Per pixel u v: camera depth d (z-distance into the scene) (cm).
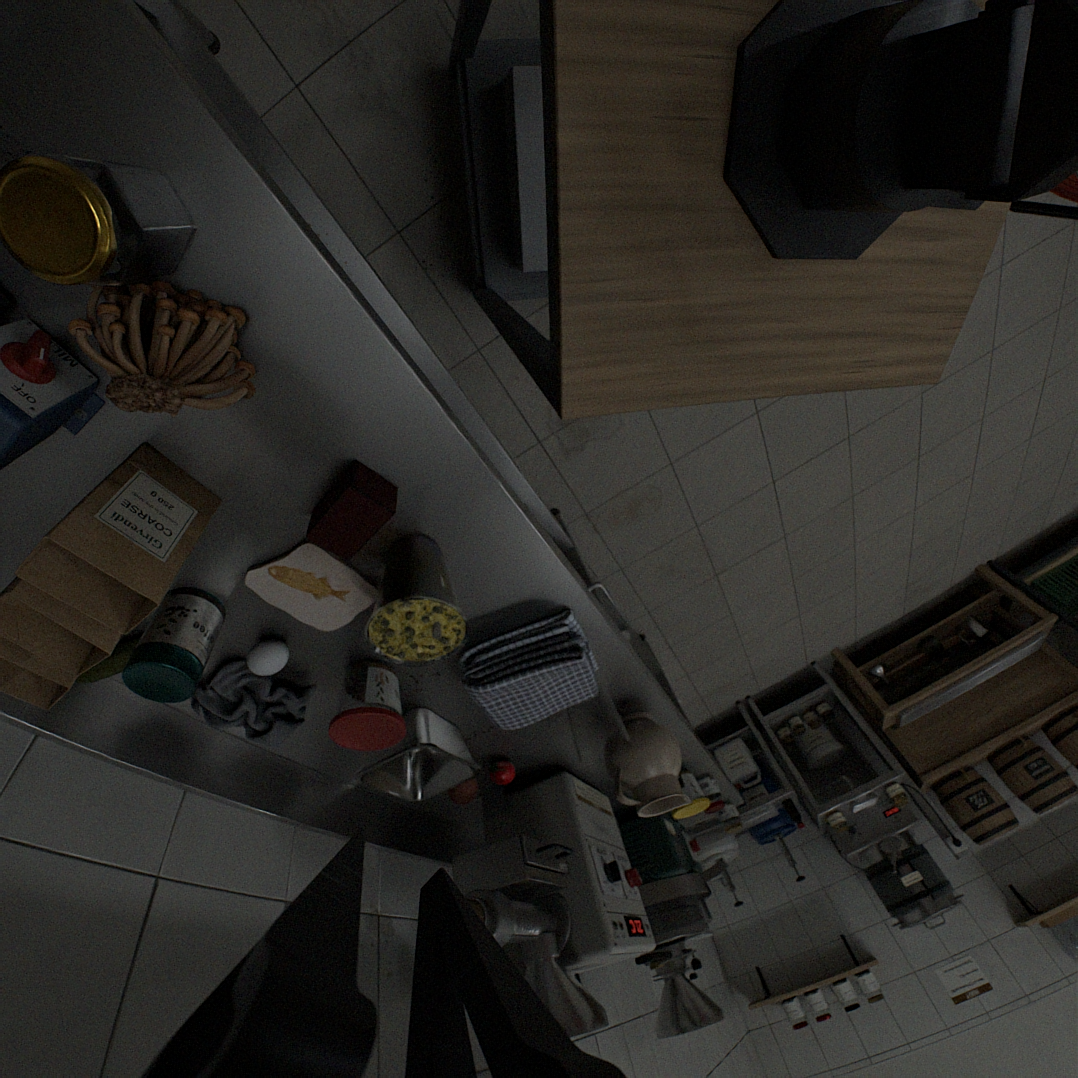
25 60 21.1
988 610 234.2
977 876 191.7
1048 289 129.5
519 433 131.3
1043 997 150.7
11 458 29.3
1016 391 155.8
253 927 54.0
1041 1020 146.4
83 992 35.8
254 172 27.9
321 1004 5.3
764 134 28.8
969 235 36.3
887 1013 177.3
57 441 35.8
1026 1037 145.7
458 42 61.1
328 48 72.4
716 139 29.4
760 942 224.0
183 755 57.9
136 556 31.2
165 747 56.3
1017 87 18.2
